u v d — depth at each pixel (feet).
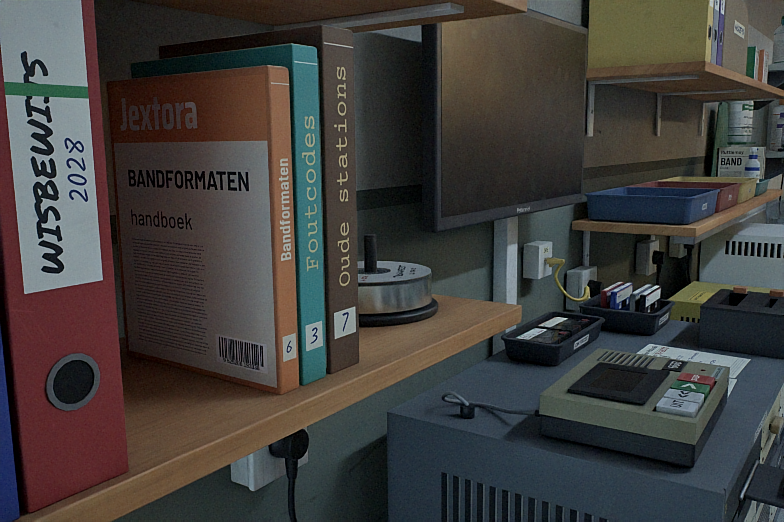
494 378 3.311
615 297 4.076
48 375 1.075
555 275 4.260
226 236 1.592
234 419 1.433
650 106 6.195
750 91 6.214
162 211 1.709
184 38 2.176
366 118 2.944
